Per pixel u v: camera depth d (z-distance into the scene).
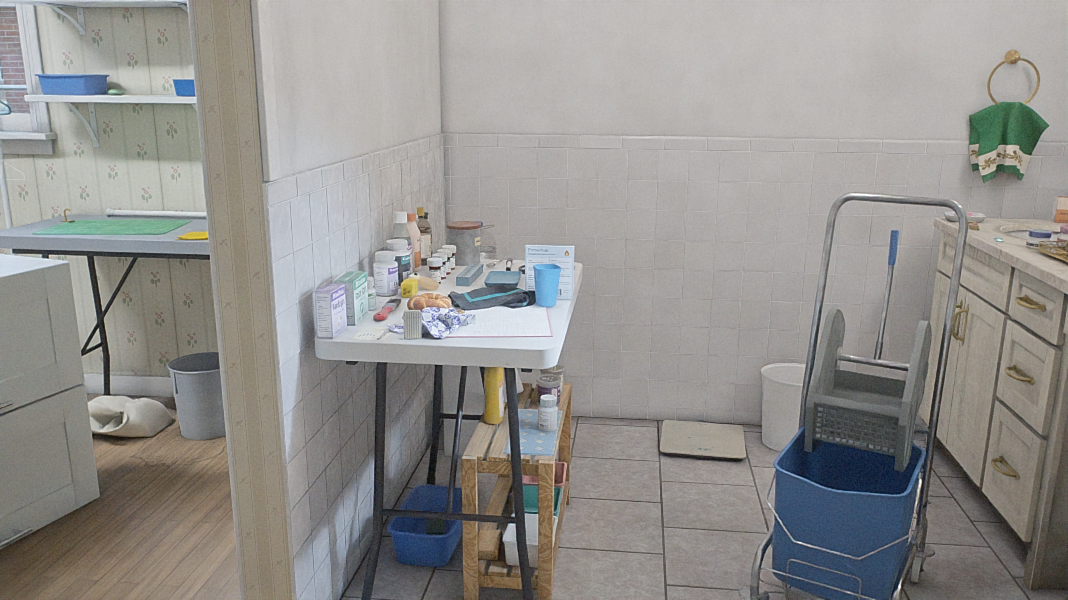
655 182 3.214
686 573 2.378
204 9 1.644
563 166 3.236
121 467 2.991
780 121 3.121
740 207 3.202
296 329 1.894
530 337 1.944
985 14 2.961
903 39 3.008
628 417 3.455
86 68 3.343
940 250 3.027
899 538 1.998
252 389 1.832
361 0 2.280
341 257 2.167
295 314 1.885
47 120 3.397
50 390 2.565
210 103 1.688
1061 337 2.173
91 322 3.611
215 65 1.669
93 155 3.428
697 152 3.170
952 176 3.094
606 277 3.323
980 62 3.000
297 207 1.875
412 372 2.912
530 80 3.181
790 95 3.095
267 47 1.681
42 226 3.183
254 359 1.814
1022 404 2.353
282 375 1.826
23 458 2.510
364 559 2.439
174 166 3.403
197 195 3.422
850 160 3.119
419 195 2.922
